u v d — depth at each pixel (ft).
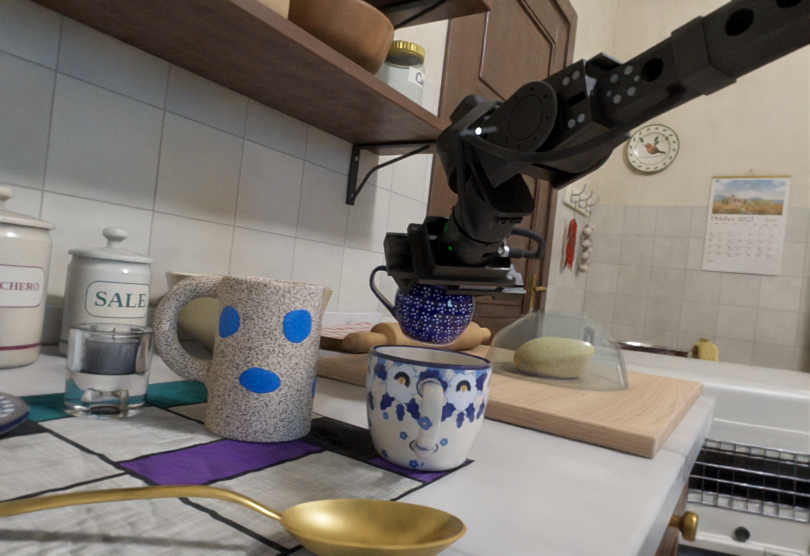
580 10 7.774
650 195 8.896
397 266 1.841
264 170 3.209
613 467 1.427
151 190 2.633
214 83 2.871
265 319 1.280
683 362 5.298
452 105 4.892
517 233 1.710
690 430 1.990
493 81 5.684
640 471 1.418
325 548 0.744
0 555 0.715
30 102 2.173
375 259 4.212
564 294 8.402
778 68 8.062
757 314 8.004
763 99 8.138
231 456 1.180
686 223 8.586
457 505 1.061
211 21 2.129
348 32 2.623
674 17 8.875
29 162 2.189
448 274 1.748
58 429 1.226
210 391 1.338
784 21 0.985
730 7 1.066
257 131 3.139
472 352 3.119
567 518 1.058
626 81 1.239
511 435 1.635
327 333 3.164
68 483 0.955
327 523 0.854
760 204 8.057
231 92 2.966
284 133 3.313
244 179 3.093
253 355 1.278
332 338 3.082
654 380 2.782
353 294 4.023
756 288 8.031
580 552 0.920
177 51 2.480
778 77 8.054
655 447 1.541
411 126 3.246
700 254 8.453
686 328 8.491
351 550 0.735
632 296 8.945
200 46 2.391
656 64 1.249
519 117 1.383
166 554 0.763
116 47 2.433
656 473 1.416
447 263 1.770
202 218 2.886
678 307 8.570
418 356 1.447
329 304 3.808
